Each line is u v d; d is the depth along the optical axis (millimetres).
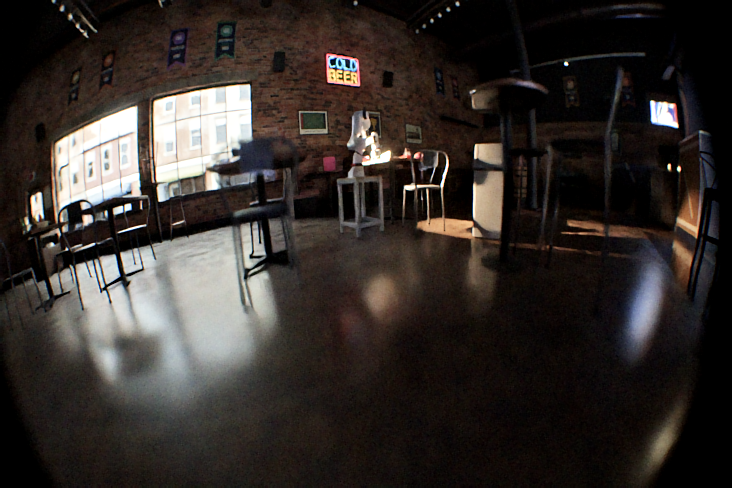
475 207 1939
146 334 790
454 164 7803
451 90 7207
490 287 1083
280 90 4561
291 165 1898
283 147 1494
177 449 344
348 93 5378
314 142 5209
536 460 267
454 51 6002
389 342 813
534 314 771
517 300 908
